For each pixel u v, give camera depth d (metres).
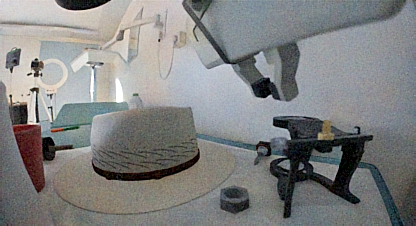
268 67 0.411
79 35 2.282
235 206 0.123
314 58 0.318
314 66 0.321
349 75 0.266
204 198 0.151
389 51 0.192
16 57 0.868
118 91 2.092
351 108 0.270
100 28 2.263
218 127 0.573
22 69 1.556
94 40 2.705
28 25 1.344
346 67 0.268
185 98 0.713
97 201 0.119
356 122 0.264
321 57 0.306
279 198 0.143
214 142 0.393
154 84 0.977
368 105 0.242
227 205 0.127
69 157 0.224
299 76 0.352
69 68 2.311
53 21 1.615
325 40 0.291
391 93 0.203
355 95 0.261
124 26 0.848
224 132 0.553
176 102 0.776
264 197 0.148
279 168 0.211
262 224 0.106
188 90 0.691
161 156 0.195
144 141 0.184
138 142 0.181
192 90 0.669
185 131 0.231
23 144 0.085
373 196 0.106
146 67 1.086
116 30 2.505
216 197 0.153
